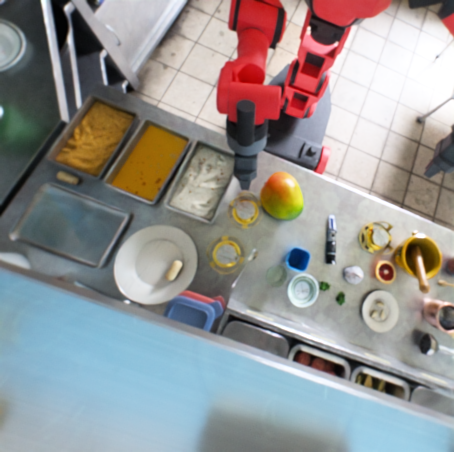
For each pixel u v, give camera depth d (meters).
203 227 0.928
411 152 2.202
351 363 0.875
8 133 0.878
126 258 0.850
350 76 2.255
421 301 1.017
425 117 2.196
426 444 0.389
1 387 0.315
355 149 2.110
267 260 0.944
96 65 1.456
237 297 0.899
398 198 2.086
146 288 0.846
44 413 0.317
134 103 0.978
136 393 0.338
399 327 0.980
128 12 1.624
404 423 0.390
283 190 0.894
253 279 0.921
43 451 0.309
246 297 0.905
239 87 0.562
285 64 2.162
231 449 0.344
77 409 0.323
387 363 0.835
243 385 0.362
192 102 1.943
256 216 0.958
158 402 0.340
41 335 0.333
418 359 0.967
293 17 2.279
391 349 0.957
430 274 0.953
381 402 0.391
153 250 0.879
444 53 2.514
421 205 2.111
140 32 1.795
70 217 0.855
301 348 0.780
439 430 0.396
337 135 2.108
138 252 0.868
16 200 0.841
